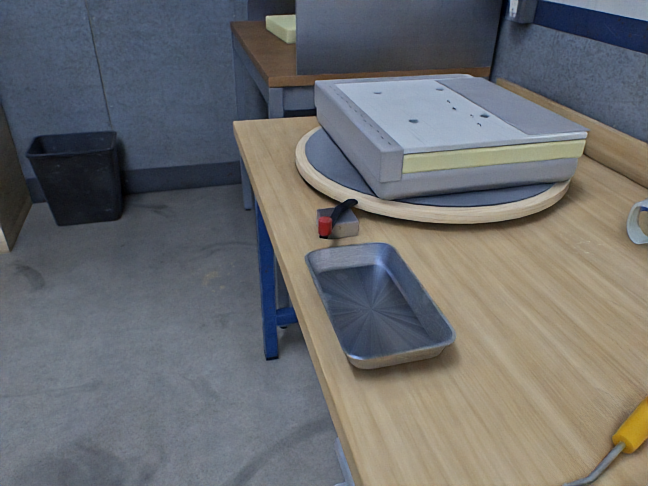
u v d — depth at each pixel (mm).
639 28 1085
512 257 847
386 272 783
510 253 857
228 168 2898
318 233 901
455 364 635
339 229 878
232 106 2729
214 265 2252
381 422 558
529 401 587
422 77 1262
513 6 1401
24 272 2180
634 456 528
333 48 1432
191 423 1536
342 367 627
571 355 653
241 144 1265
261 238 1512
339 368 626
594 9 1195
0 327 1882
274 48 1757
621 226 944
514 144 914
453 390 599
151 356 1771
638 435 524
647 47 1073
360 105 1058
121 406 1585
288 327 1913
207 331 1886
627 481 504
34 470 1395
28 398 1605
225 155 2855
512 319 711
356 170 1027
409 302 719
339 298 726
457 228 926
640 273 814
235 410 1581
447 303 739
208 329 1895
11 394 1617
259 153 1213
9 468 1399
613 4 1142
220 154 2845
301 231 906
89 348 1798
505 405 582
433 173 898
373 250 797
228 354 1787
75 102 2521
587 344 671
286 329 1903
